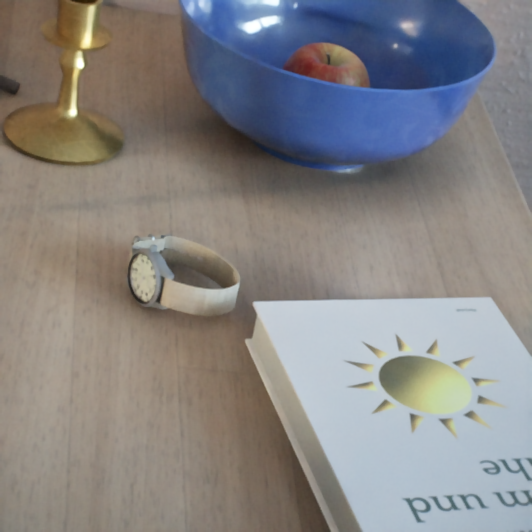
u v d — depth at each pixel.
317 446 0.846
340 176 1.152
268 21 1.249
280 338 0.908
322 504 0.834
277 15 1.251
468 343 0.939
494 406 0.890
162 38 1.299
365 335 0.927
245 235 1.057
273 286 1.010
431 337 0.938
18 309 0.938
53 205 1.045
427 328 0.945
